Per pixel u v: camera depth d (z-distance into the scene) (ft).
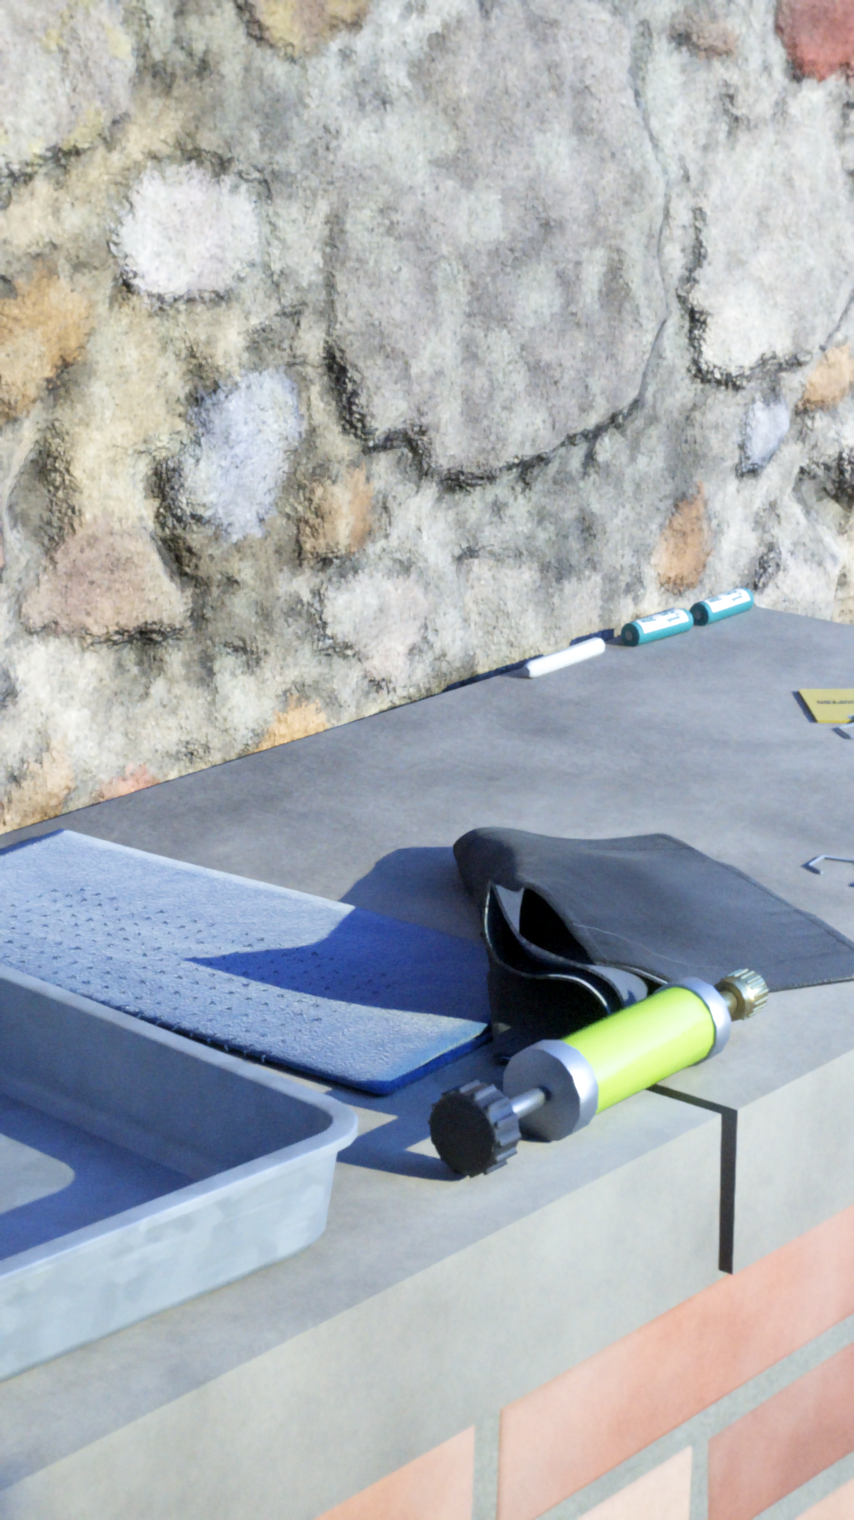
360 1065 4.007
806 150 6.395
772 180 6.325
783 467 6.596
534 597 5.986
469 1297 3.594
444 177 5.523
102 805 5.060
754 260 6.298
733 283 6.245
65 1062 3.866
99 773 5.180
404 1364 3.521
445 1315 3.564
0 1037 3.949
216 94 5.074
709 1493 4.244
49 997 3.873
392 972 4.316
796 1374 4.364
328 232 5.343
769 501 6.578
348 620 5.553
